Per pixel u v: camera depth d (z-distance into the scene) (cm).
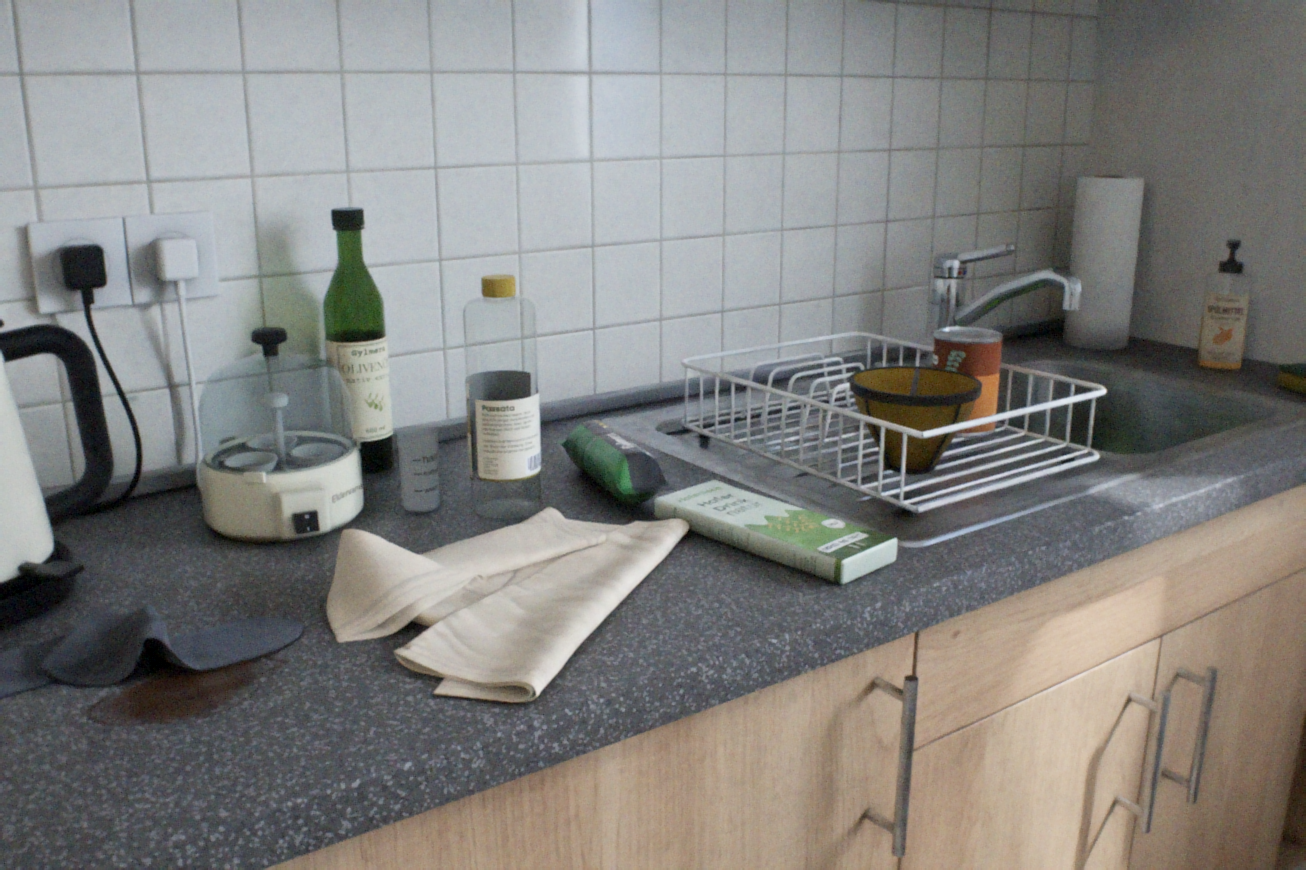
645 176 143.4
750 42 148.0
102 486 97.0
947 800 109.8
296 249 120.6
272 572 97.2
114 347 112.4
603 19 135.1
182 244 110.7
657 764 86.7
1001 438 129.8
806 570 96.6
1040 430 174.7
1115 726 125.3
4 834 62.0
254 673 80.1
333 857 72.4
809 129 156.8
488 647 83.0
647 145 142.6
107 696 76.8
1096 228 176.9
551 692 77.7
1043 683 114.8
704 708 82.7
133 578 95.8
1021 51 177.8
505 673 78.3
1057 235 192.9
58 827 62.8
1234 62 170.2
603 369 146.3
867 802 102.6
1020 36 176.9
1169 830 139.0
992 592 99.6
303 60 116.6
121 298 110.9
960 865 113.8
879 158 165.5
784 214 157.7
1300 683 151.9
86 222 107.5
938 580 95.4
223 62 112.2
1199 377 163.7
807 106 155.7
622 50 137.5
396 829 74.7
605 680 79.3
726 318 155.9
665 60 141.3
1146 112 183.1
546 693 77.6
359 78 120.3
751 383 124.3
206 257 114.6
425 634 83.4
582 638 83.2
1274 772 153.7
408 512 111.2
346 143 121.1
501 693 77.1
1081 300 148.3
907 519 110.3
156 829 62.8
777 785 95.1
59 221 106.3
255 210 117.3
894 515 111.4
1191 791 131.1
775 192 155.9
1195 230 179.8
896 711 102.0
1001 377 168.7
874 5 158.6
